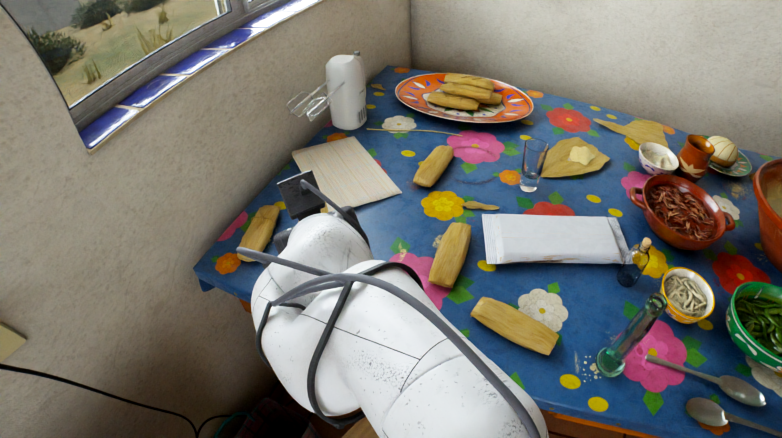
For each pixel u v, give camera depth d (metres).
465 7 1.367
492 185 0.829
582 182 0.825
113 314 0.586
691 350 0.518
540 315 0.602
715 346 0.515
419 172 0.830
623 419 0.461
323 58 1.018
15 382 0.433
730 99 1.112
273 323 0.298
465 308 0.622
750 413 0.439
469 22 1.402
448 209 0.783
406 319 0.235
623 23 1.144
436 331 0.226
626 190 0.801
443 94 1.053
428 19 1.460
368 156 0.915
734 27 0.981
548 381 0.521
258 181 0.911
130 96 0.593
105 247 0.551
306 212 0.444
